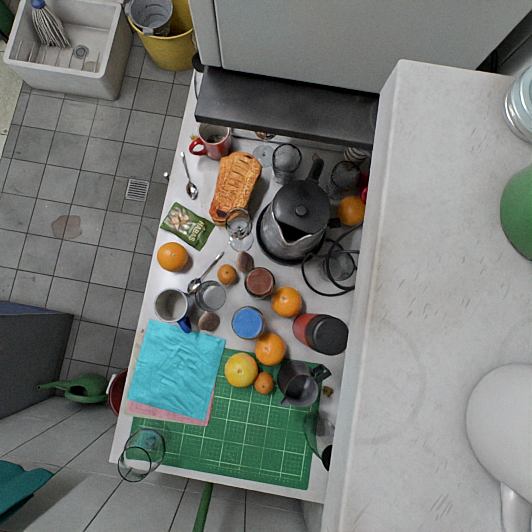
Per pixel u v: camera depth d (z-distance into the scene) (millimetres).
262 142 916
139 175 1828
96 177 1828
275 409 819
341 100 489
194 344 837
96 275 1754
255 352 796
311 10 364
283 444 807
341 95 490
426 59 400
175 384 824
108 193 1815
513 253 225
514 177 222
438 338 217
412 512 203
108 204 1809
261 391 782
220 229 883
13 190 1821
